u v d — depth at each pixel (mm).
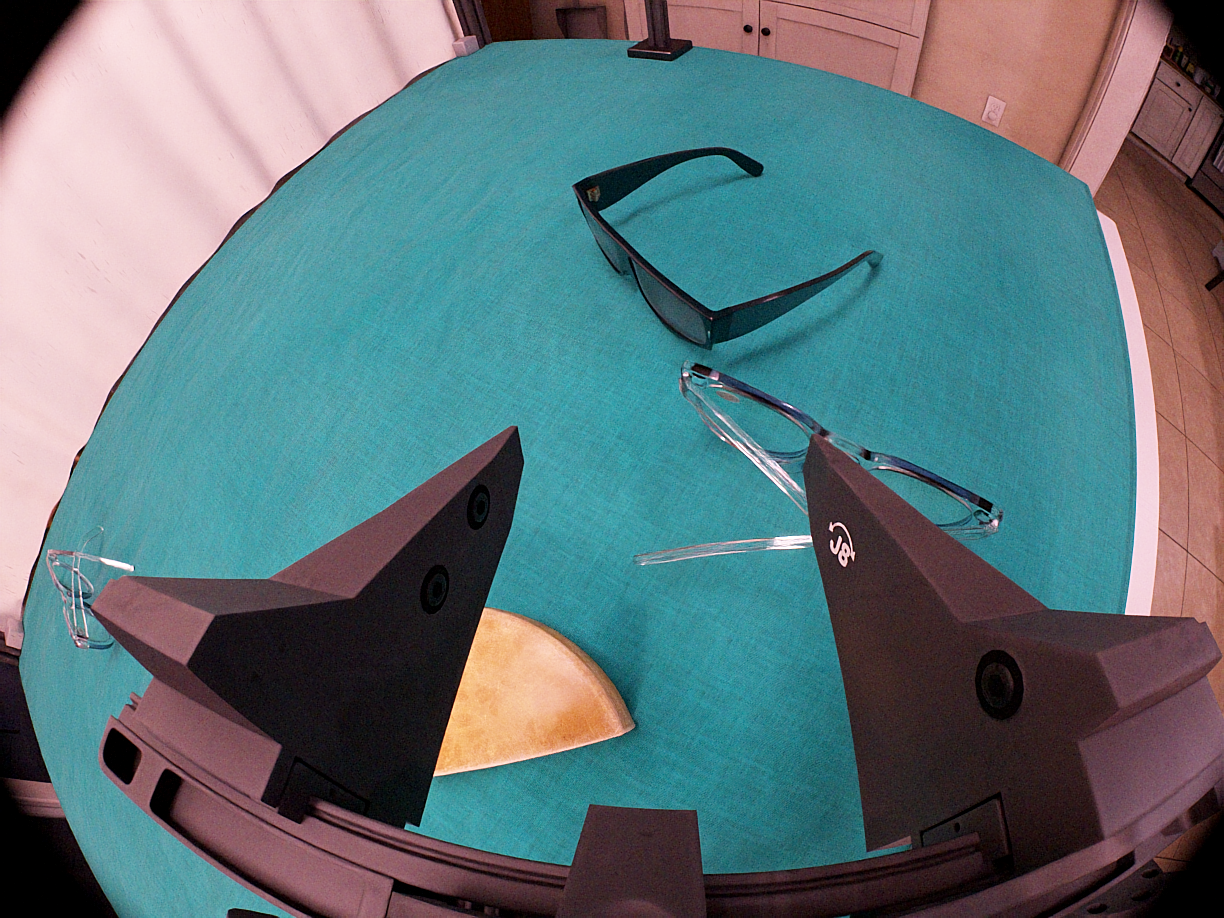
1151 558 162
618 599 202
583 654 175
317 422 266
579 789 168
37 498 268
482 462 87
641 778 168
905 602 59
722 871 145
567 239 302
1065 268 252
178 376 321
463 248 314
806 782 158
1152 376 975
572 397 248
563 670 164
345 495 241
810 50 1072
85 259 258
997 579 52
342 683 50
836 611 82
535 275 291
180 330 354
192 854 145
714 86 391
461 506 78
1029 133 1039
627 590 203
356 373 278
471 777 174
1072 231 269
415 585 66
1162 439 884
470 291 293
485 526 88
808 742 166
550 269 291
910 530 64
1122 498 179
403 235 335
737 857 147
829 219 286
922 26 804
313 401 274
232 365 308
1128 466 185
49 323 240
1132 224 1299
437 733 73
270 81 353
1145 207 1362
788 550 202
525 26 1664
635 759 172
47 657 211
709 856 149
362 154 429
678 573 204
